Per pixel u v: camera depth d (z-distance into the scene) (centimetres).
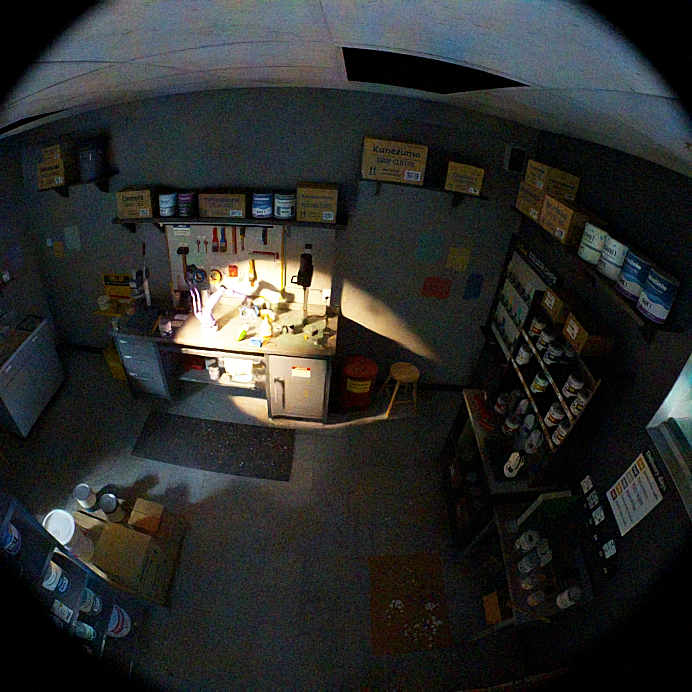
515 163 252.7
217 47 73.1
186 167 273.1
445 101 222.0
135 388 332.2
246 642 168.5
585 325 166.3
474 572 200.5
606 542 133.0
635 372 143.3
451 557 236.8
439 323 353.3
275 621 186.1
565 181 192.9
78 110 201.4
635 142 92.9
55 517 171.1
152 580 169.9
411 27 49.5
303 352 295.6
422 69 97.8
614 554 122.7
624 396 150.3
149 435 305.9
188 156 267.7
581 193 195.8
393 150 236.7
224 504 262.6
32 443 260.9
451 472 293.4
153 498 253.2
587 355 166.2
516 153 247.8
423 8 37.3
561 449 172.7
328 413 361.1
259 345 294.2
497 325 323.6
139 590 167.3
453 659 162.3
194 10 38.3
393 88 188.8
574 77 50.3
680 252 110.9
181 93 235.3
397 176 247.5
